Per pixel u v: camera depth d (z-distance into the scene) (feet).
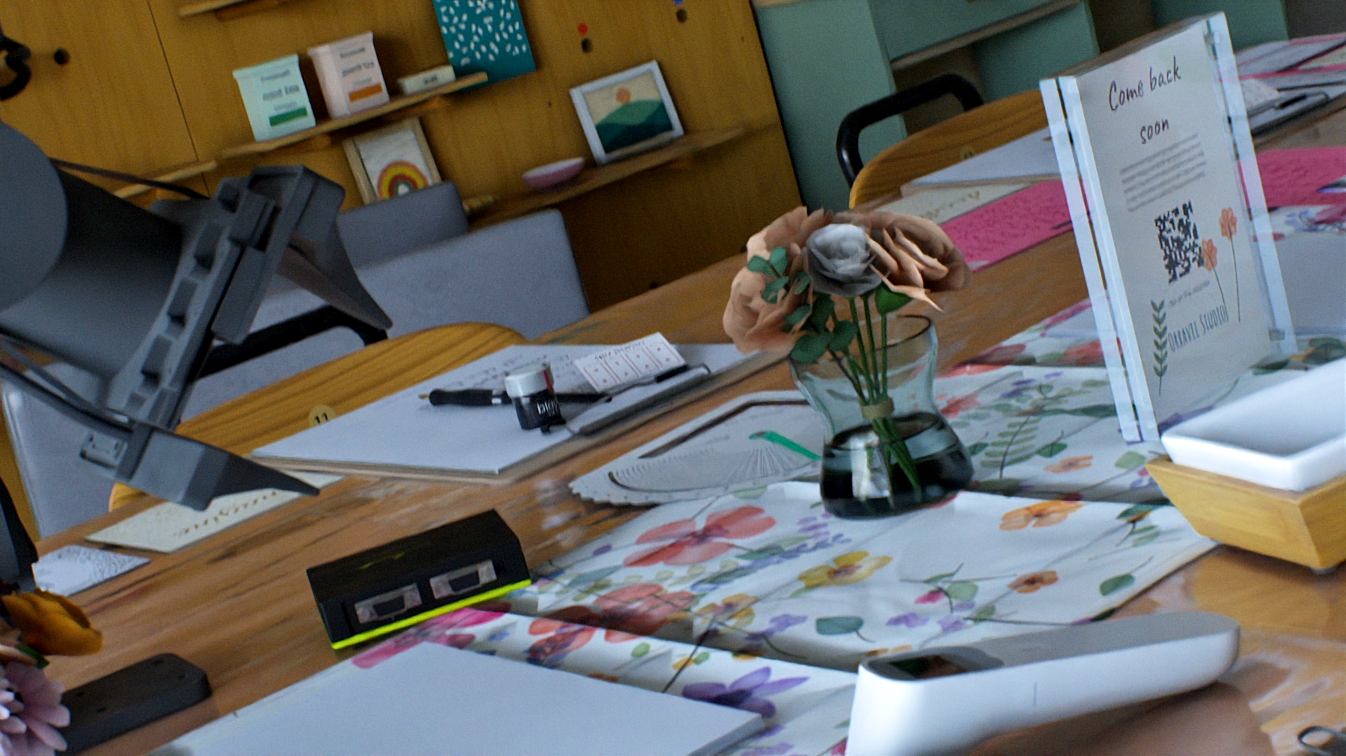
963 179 6.285
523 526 4.041
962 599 3.063
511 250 8.997
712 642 3.163
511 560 3.627
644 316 5.670
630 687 3.016
